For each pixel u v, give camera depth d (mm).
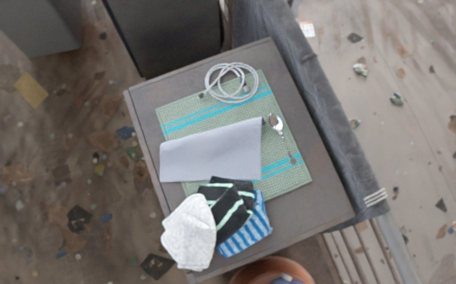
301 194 996
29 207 1948
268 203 992
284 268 1614
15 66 2189
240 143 1028
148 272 1844
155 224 1913
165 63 2020
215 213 933
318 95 1015
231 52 1116
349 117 4320
